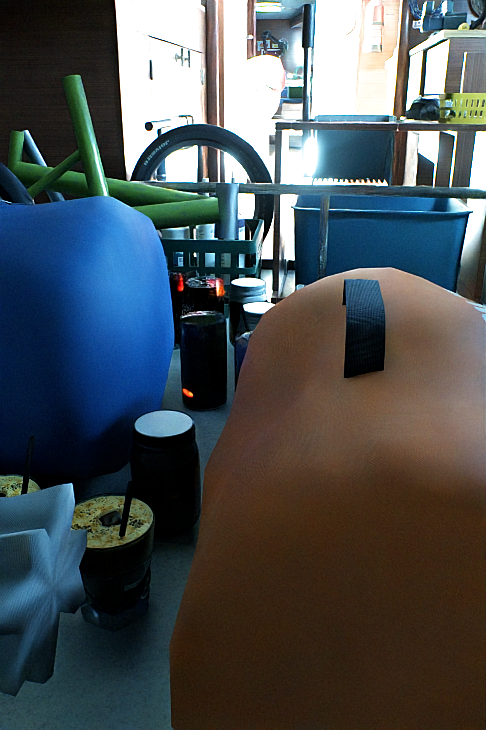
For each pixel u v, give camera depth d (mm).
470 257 1564
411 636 329
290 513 360
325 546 334
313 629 343
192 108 2728
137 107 1968
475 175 1553
